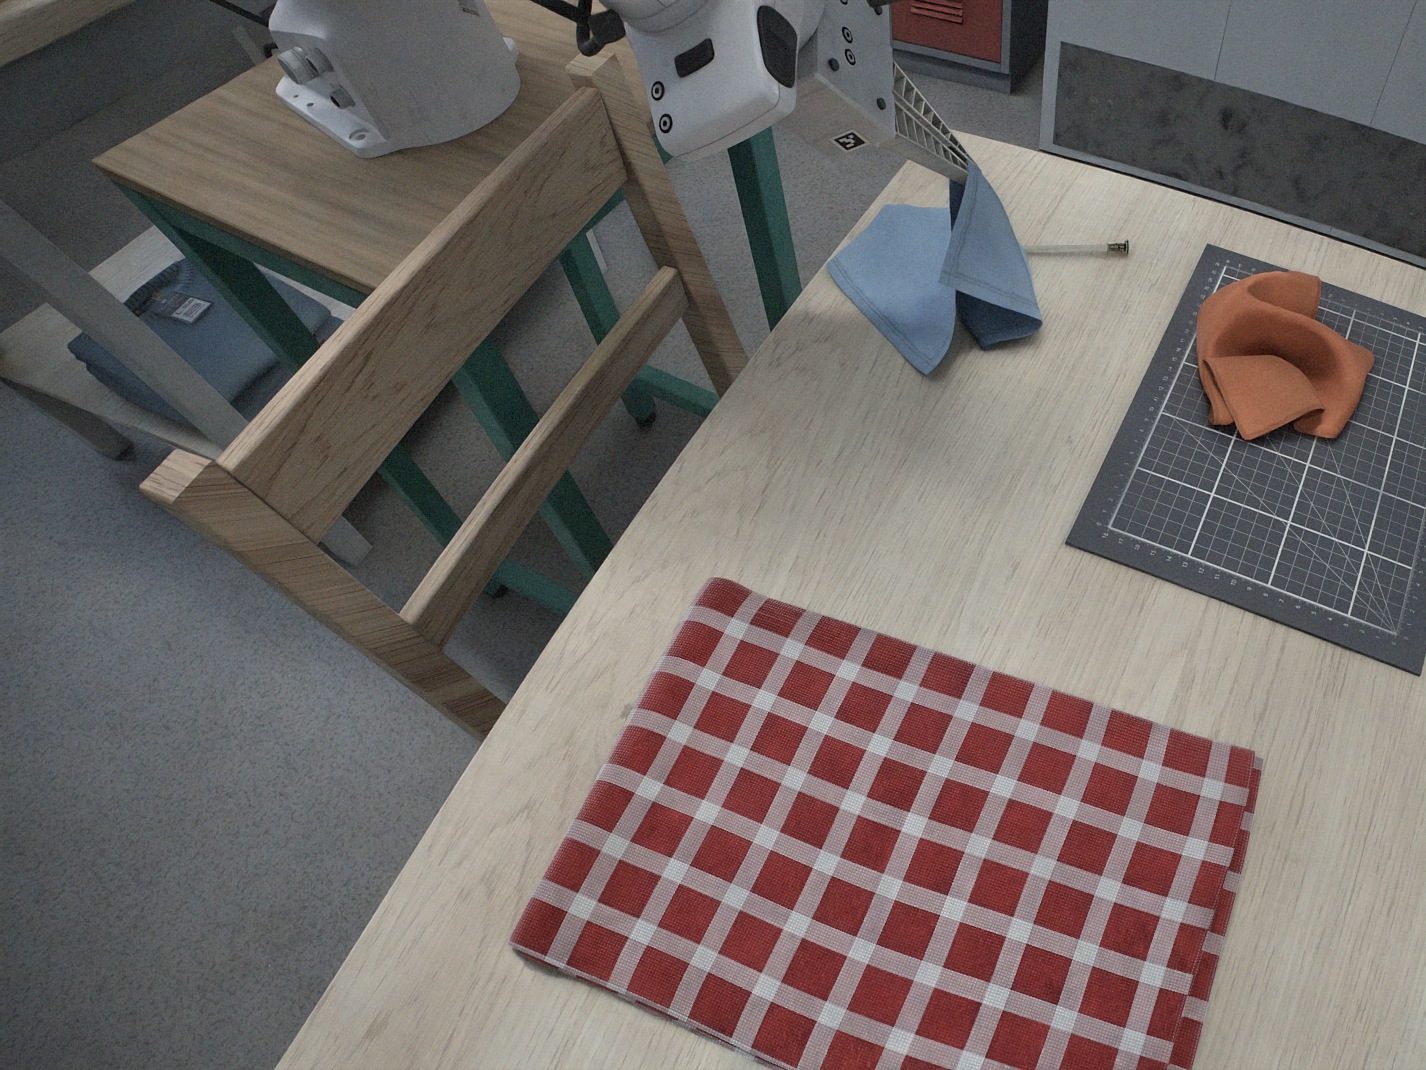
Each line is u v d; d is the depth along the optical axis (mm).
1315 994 447
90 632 1312
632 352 751
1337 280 677
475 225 564
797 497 569
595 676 511
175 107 1916
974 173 556
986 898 459
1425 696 523
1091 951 449
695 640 510
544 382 1560
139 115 1898
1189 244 687
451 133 720
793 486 573
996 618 536
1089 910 458
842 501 569
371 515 1426
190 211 690
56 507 1415
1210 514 570
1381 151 1595
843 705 503
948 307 625
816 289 652
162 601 1342
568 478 862
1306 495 580
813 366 618
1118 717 506
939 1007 435
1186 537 562
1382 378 629
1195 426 601
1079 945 450
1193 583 548
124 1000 1078
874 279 656
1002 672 517
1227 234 695
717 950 442
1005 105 1962
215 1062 1051
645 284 1674
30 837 1167
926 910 455
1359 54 1464
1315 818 489
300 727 1257
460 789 478
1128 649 530
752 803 476
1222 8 1486
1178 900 460
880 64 447
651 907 450
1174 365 625
